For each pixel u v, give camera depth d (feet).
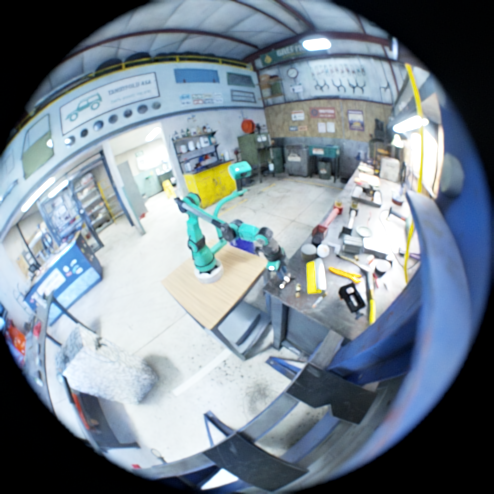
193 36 4.329
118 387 1.794
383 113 5.859
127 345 3.853
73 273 5.375
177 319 4.708
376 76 3.822
